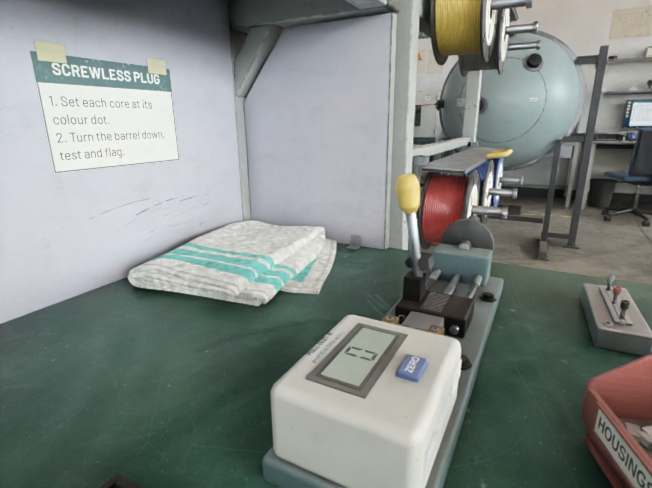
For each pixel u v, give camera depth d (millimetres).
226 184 663
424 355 229
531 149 2951
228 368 325
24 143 401
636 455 189
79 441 251
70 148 439
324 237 600
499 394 291
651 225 3814
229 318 407
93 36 446
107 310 428
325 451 195
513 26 780
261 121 666
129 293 470
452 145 947
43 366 330
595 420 227
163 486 220
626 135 4344
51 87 415
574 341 359
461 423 254
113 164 485
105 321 404
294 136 643
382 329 257
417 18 582
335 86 589
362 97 574
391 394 197
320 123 616
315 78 601
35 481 223
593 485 218
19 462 236
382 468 181
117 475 189
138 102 504
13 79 386
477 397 288
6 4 374
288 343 360
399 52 583
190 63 568
